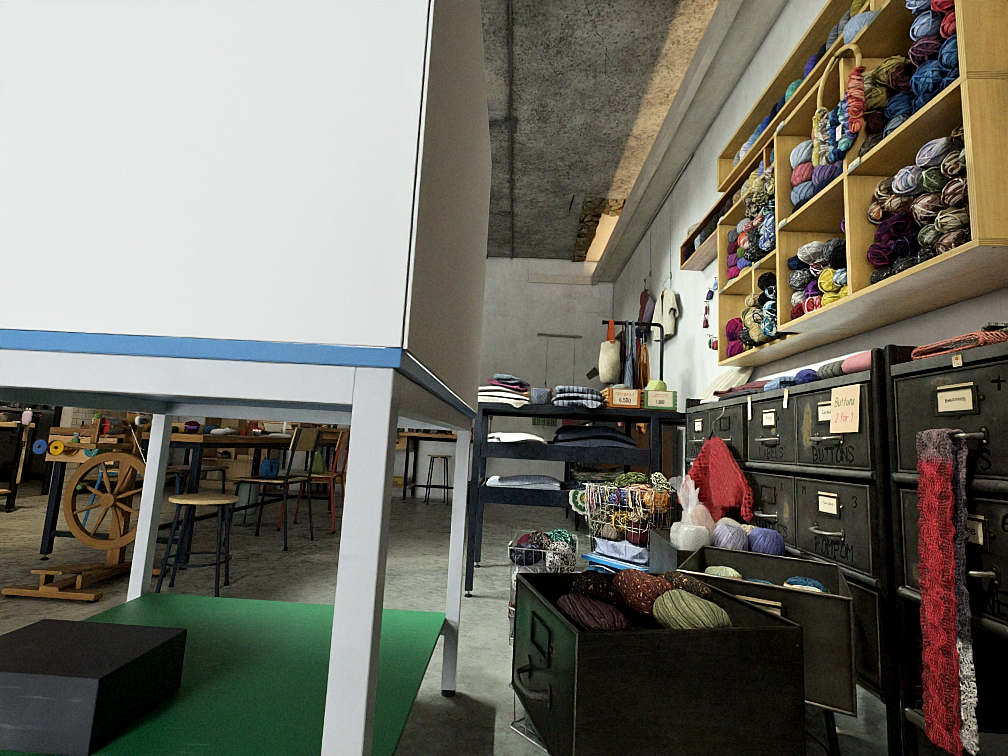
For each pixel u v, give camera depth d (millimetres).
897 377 1227
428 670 1753
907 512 1157
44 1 641
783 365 2497
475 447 2700
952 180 1284
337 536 3978
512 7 3112
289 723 974
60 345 586
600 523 2336
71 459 2878
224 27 628
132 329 580
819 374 1538
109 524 3959
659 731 750
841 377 1413
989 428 968
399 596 2555
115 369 591
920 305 1561
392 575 2938
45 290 590
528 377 7035
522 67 3602
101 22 634
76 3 639
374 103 607
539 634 900
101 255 593
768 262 2343
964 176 1283
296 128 606
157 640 1027
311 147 602
